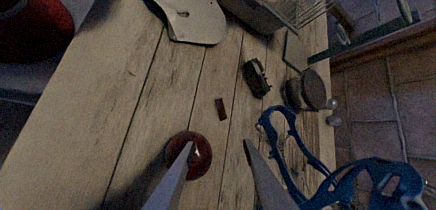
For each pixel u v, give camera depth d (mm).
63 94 183
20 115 661
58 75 184
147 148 220
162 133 234
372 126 804
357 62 915
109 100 206
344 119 930
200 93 281
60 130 176
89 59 203
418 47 726
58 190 167
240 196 287
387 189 697
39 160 164
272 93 390
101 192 185
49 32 305
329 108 493
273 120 373
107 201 187
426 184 119
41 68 306
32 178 159
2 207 146
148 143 222
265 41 414
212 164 269
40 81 302
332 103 483
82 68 197
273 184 92
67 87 186
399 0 260
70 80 189
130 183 202
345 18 955
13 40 272
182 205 231
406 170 115
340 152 901
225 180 276
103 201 188
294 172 380
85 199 177
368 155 787
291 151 388
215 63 312
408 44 737
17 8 243
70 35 331
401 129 707
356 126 866
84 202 176
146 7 256
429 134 635
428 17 730
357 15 1030
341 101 973
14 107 657
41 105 172
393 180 688
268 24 363
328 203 208
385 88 799
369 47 846
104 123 199
